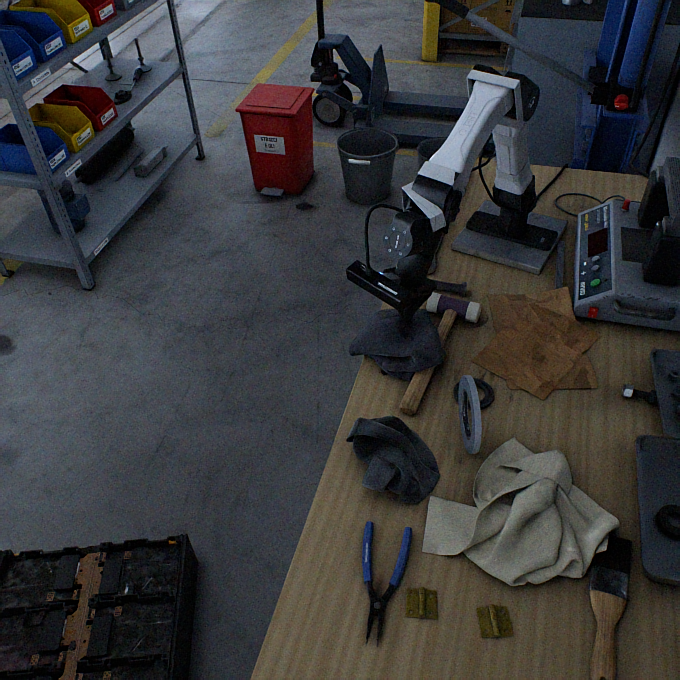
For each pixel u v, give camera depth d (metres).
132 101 2.985
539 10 2.265
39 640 1.627
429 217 1.075
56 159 2.537
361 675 0.843
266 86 3.198
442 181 1.077
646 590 0.910
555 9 2.266
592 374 1.199
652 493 1.018
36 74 2.323
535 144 2.525
